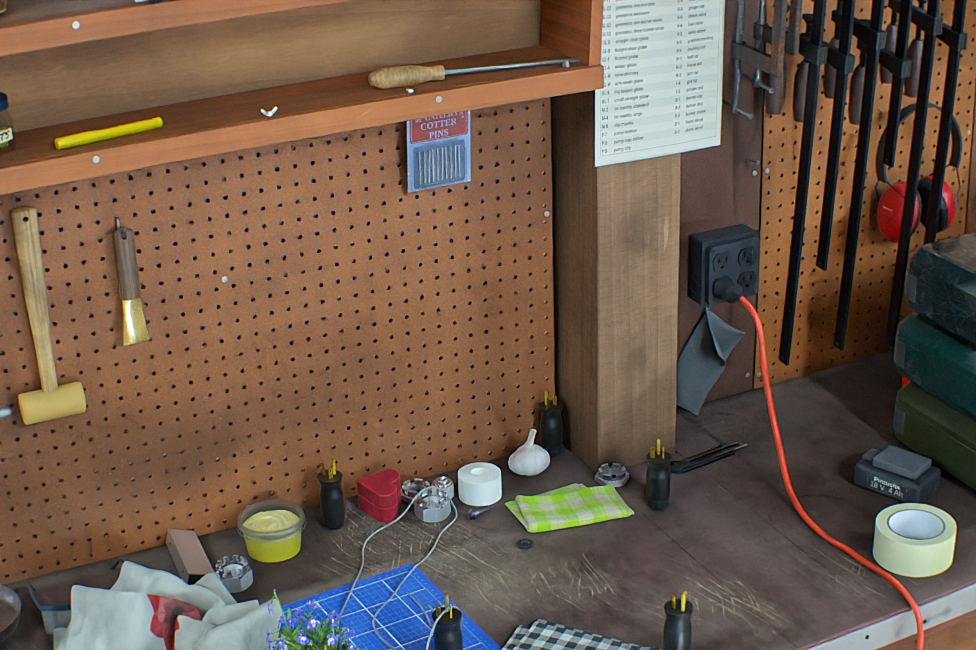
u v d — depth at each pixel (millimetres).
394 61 2125
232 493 2262
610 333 2316
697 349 2542
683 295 2504
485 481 2308
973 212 2737
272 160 2110
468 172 2224
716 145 2430
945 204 2577
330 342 2248
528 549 2209
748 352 2608
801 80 2293
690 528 2244
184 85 2004
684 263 2482
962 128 2655
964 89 2626
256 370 2210
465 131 2194
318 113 1942
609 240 2257
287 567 2179
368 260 2229
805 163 2256
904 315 2745
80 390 2042
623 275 2290
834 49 2219
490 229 2301
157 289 2100
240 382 2205
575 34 2119
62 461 2123
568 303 2376
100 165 1839
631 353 2346
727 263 2340
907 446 2418
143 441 2169
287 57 2054
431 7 2121
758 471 2388
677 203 2288
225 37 2006
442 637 1910
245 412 2226
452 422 2390
